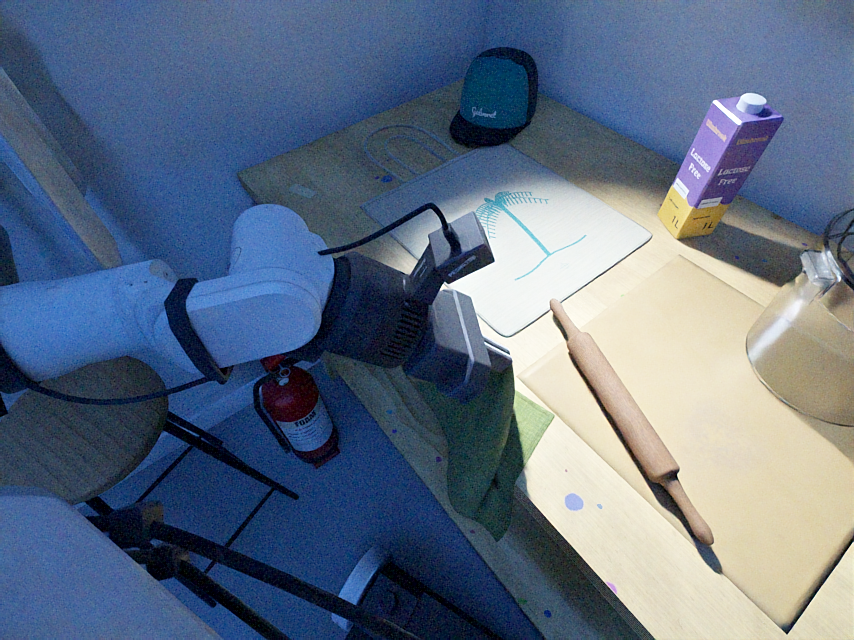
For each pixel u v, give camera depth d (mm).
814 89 735
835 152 755
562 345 694
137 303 298
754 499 554
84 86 773
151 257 1037
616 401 598
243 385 1515
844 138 737
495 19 1164
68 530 65
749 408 624
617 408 595
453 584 1235
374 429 1508
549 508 555
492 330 715
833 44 691
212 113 924
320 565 1272
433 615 1031
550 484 572
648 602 494
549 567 1056
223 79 897
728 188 740
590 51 1005
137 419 831
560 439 606
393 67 1110
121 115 831
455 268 347
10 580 54
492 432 545
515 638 1160
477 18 1169
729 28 784
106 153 854
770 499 553
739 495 557
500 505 704
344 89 1067
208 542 123
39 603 53
